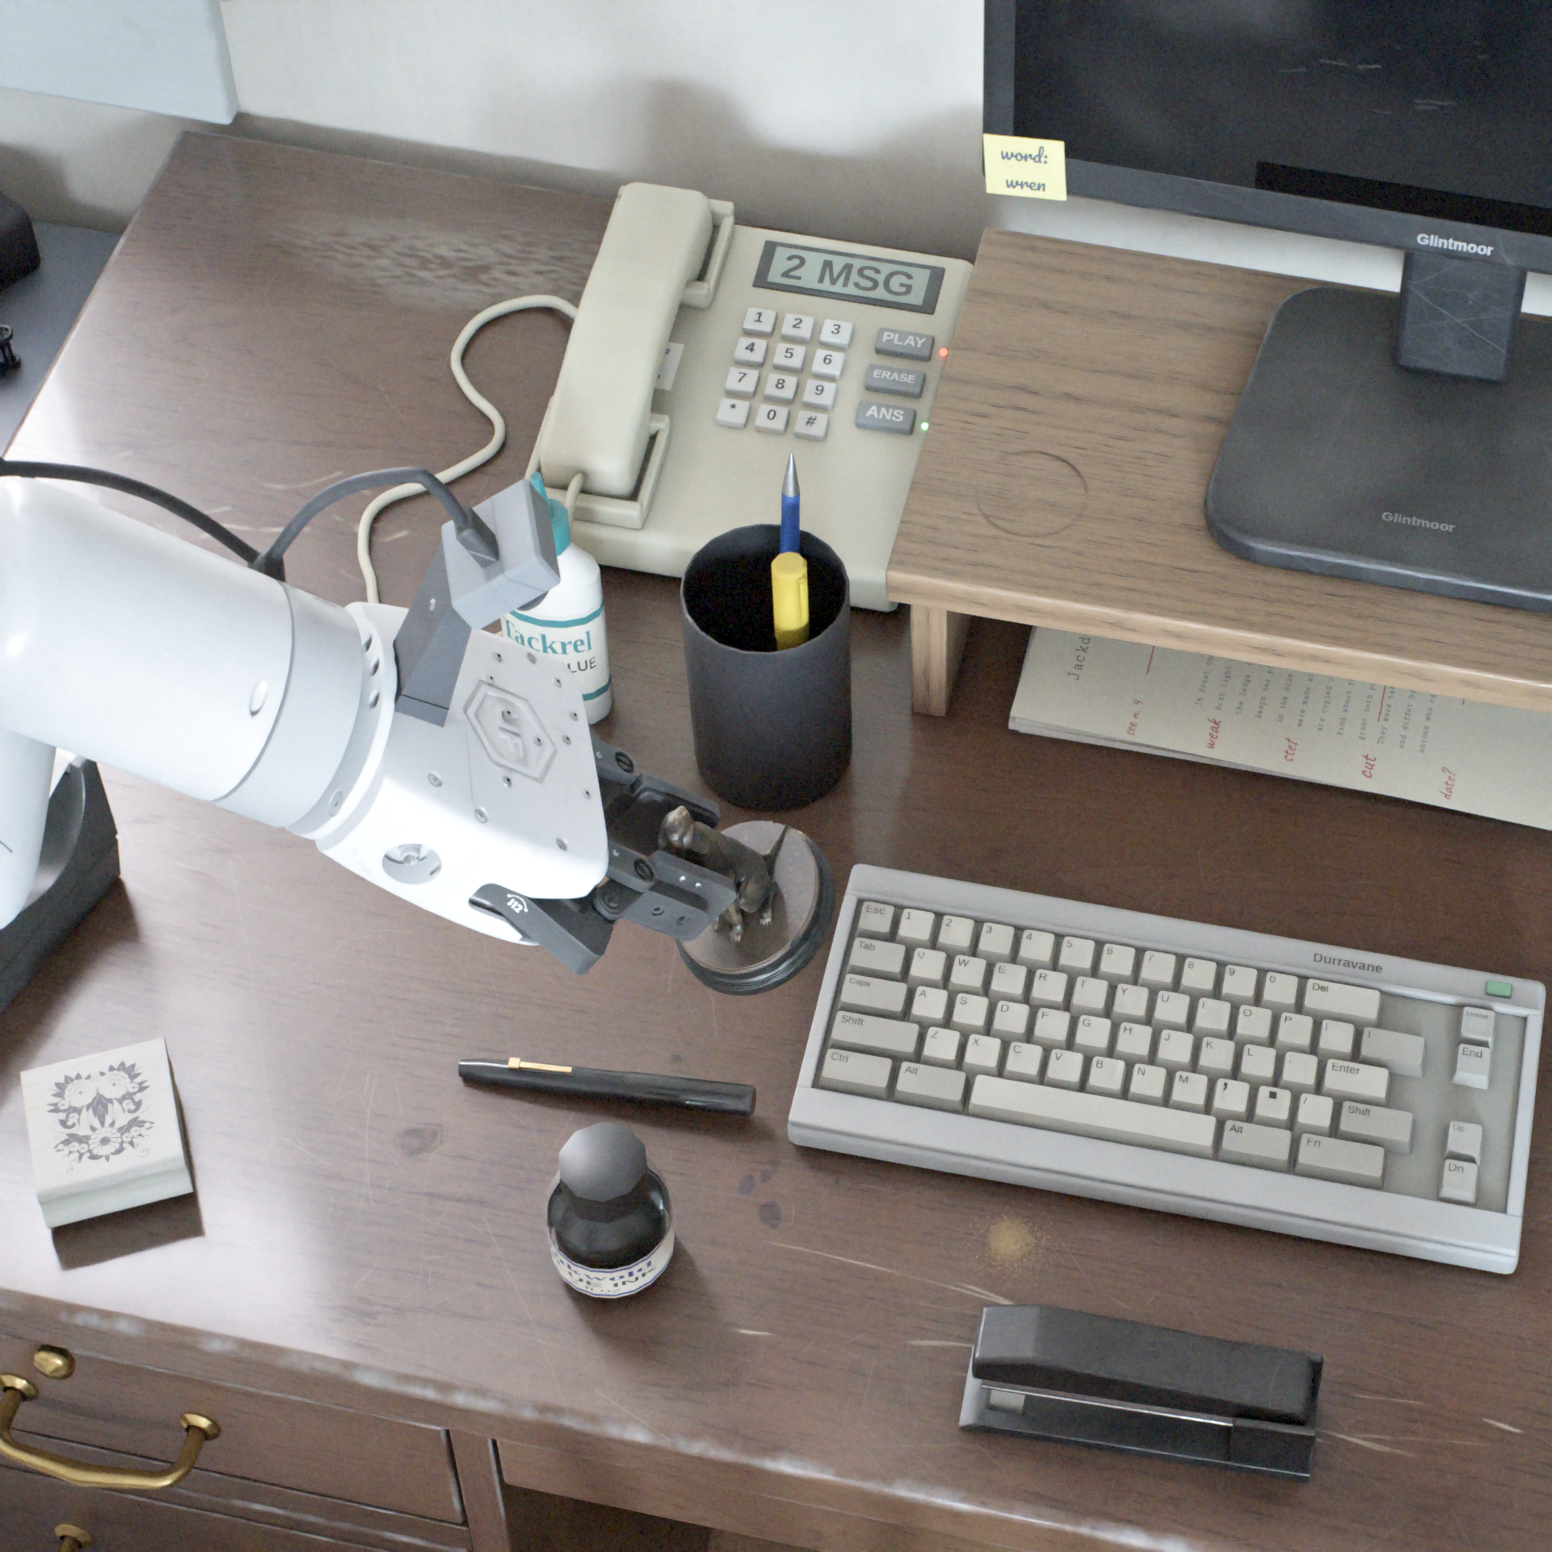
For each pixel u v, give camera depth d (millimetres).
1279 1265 1388
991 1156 1396
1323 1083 1416
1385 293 1619
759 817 1530
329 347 1718
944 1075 1414
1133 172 1454
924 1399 1344
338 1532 1510
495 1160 1409
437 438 1678
